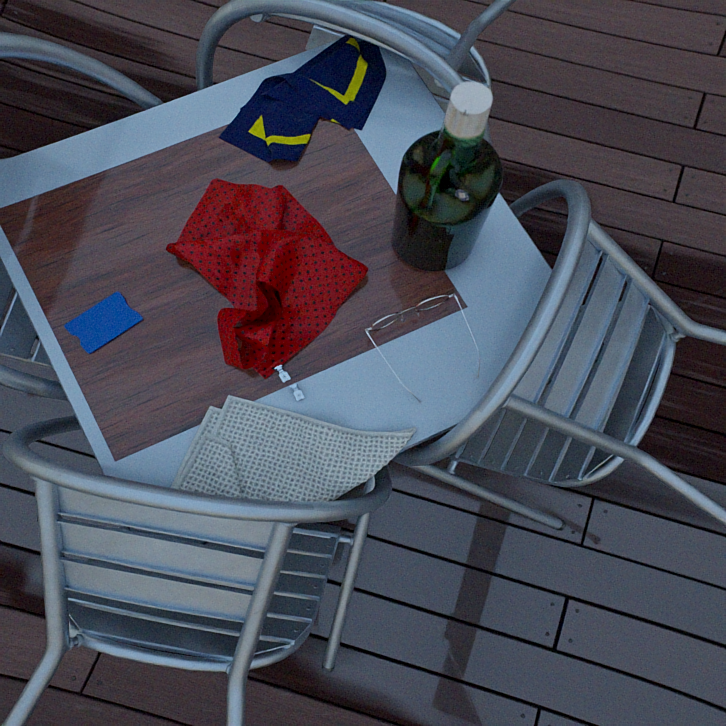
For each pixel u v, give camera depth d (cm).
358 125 93.6
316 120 93.3
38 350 109.7
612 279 86.3
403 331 85.8
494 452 118.0
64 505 77.1
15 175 91.0
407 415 82.9
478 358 85.0
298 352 84.8
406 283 87.6
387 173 92.0
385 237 89.3
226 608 79.6
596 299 83.2
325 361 84.6
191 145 92.6
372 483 121.5
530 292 87.6
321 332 85.6
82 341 84.4
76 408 82.6
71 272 87.3
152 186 90.8
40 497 75.4
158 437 81.7
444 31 113.1
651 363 98.7
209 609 79.5
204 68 103.5
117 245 88.4
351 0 103.4
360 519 124.9
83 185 90.7
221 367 84.2
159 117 93.7
